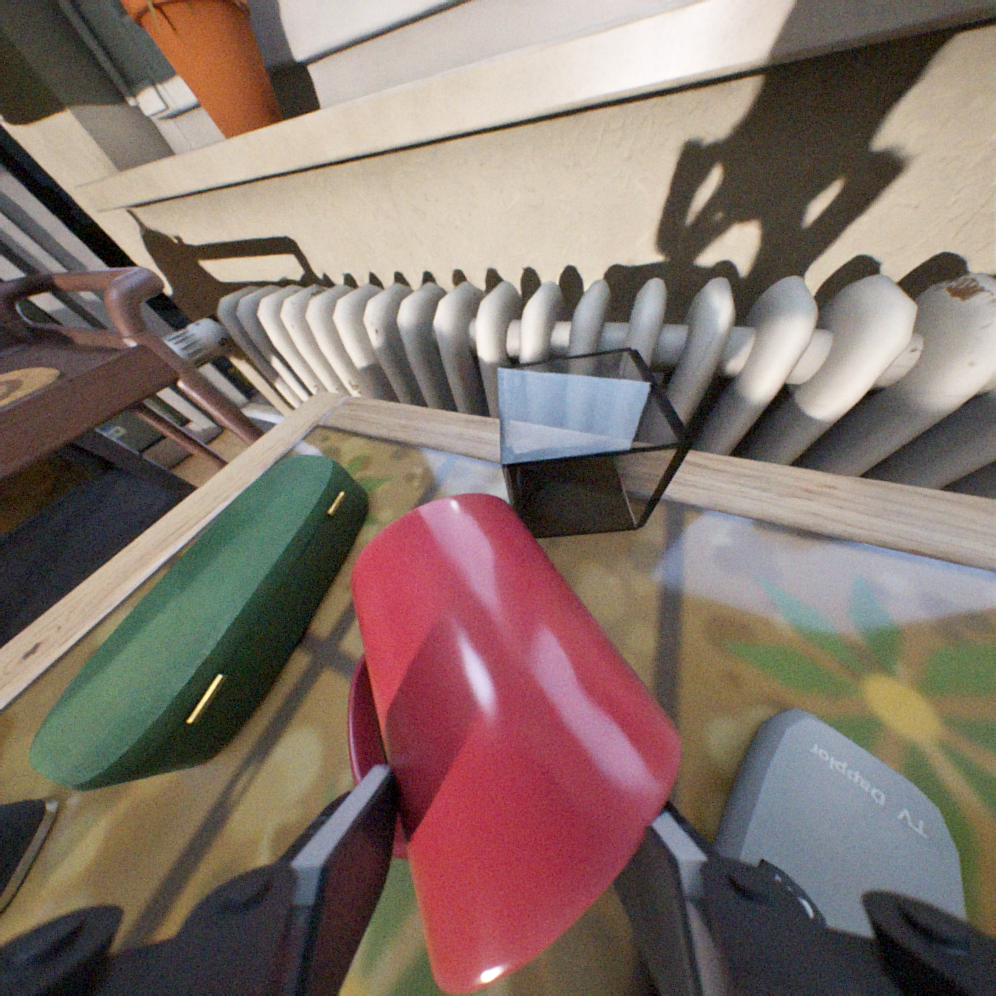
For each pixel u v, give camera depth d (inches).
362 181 12.97
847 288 8.40
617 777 2.20
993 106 6.81
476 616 2.95
